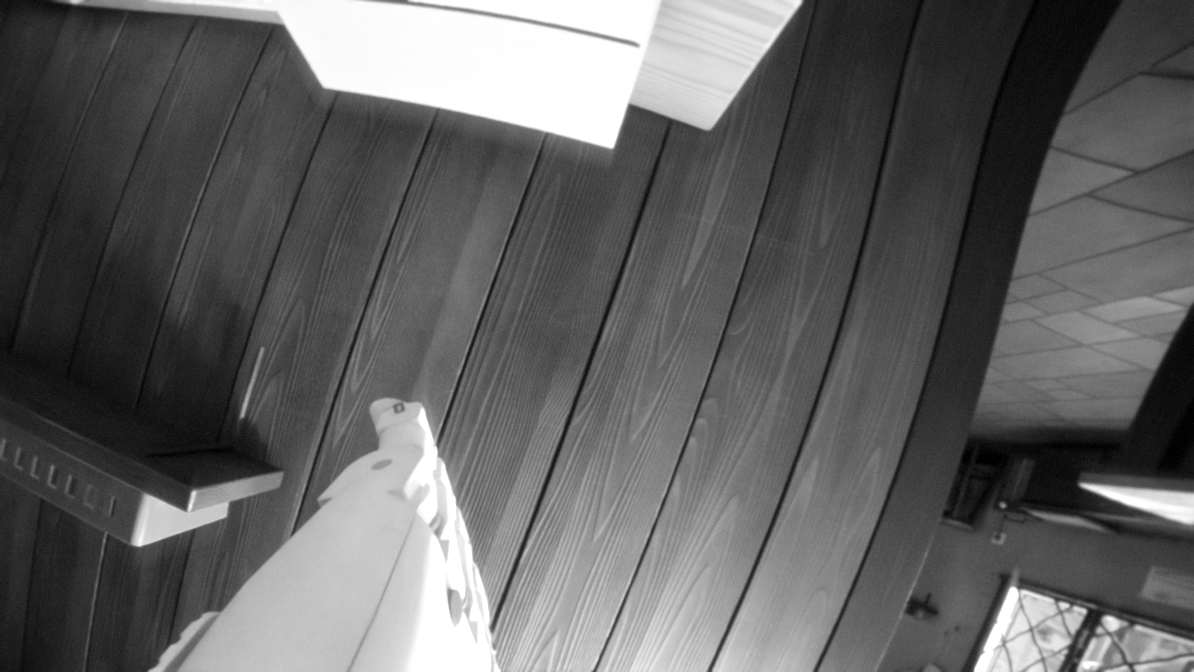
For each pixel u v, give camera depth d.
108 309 0.481
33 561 0.512
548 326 0.442
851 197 0.408
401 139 0.444
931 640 2.874
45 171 0.482
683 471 0.438
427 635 0.051
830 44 0.400
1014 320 1.422
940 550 3.059
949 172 0.395
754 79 0.409
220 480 0.357
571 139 0.430
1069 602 2.096
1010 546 2.527
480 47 0.261
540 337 0.443
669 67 0.353
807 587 0.431
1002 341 1.578
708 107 0.380
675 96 0.383
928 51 0.389
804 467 0.426
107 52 0.467
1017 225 0.390
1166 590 1.810
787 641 0.436
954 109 0.390
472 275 0.445
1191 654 1.701
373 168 0.448
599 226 0.433
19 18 0.478
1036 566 2.330
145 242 0.473
